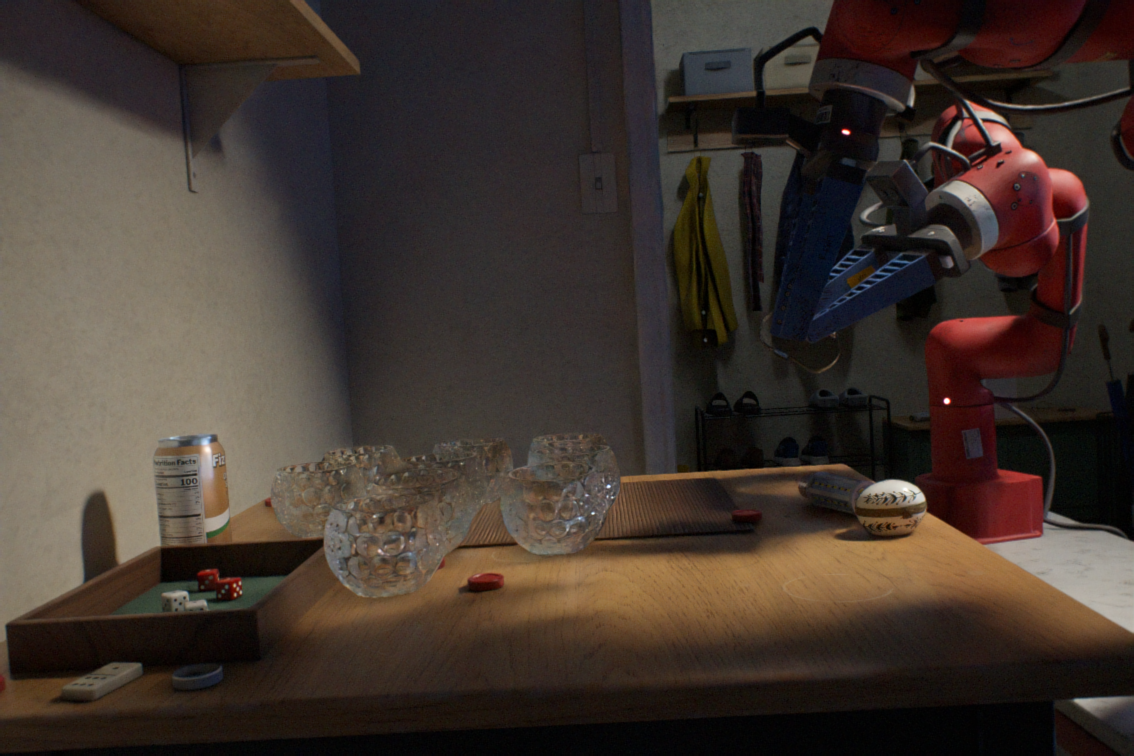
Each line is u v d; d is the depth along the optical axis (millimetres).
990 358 1321
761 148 4346
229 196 1428
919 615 699
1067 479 4012
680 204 4370
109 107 1083
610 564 900
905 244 993
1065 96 4296
